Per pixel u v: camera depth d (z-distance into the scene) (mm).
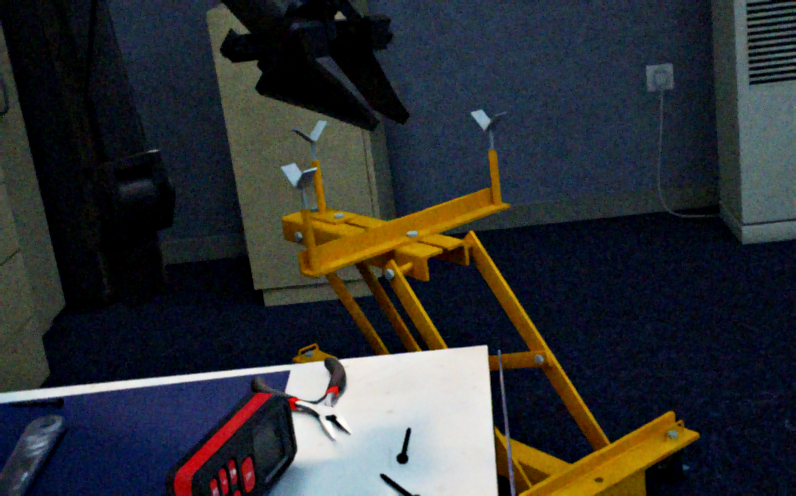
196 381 922
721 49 3414
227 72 3208
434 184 3846
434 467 741
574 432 2430
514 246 3674
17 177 3249
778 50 3230
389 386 869
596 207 3832
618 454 2104
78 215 3464
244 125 3252
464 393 840
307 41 764
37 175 3431
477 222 3867
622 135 3765
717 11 3412
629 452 2116
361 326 2449
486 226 3870
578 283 3280
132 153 1084
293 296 3414
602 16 3651
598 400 2559
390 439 786
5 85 3123
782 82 3254
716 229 3580
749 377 2572
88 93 1059
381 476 733
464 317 3141
